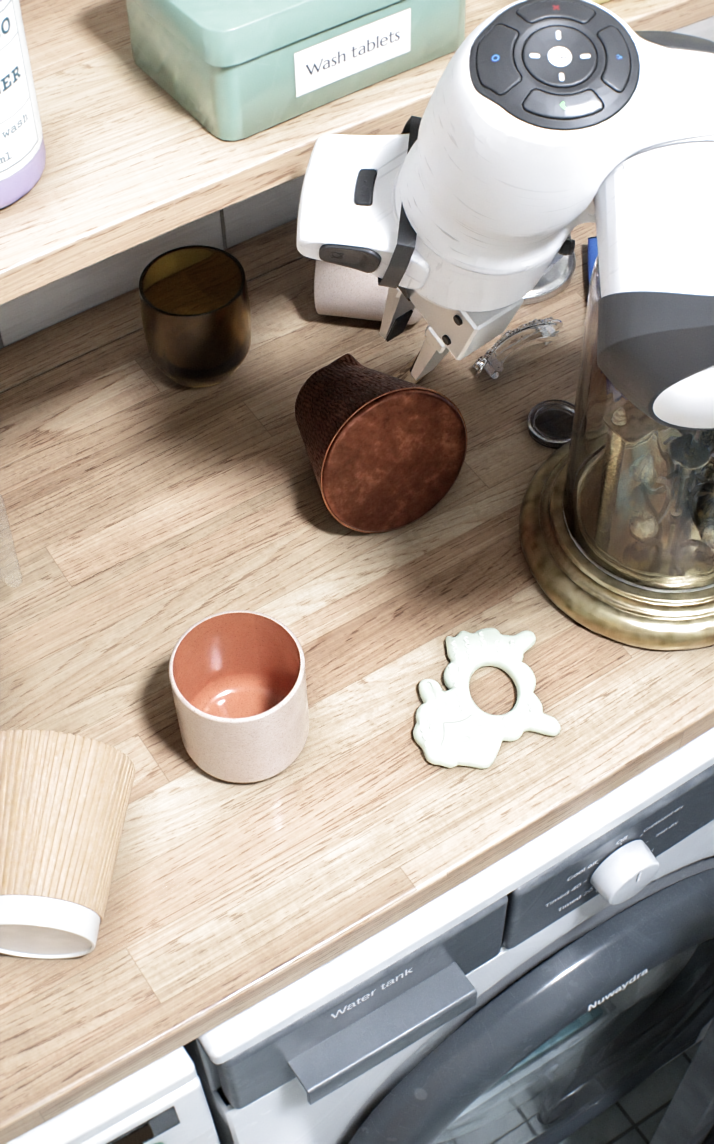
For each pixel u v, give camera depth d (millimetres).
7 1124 857
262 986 914
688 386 689
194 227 1256
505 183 684
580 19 658
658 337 679
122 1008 898
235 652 1005
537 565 1066
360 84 859
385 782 987
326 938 924
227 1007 907
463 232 741
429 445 1077
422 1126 1159
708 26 1429
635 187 703
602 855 1058
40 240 792
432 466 1088
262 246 1289
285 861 955
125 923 932
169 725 1015
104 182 819
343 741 1006
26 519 1120
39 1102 863
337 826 969
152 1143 974
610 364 711
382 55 852
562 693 1024
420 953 997
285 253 1283
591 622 1042
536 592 1073
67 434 1169
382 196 785
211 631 979
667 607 1030
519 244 744
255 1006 950
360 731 1010
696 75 688
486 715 1005
